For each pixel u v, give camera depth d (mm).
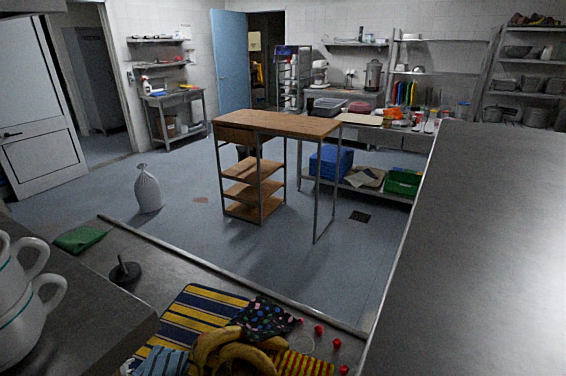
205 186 3550
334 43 4490
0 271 218
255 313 868
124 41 3980
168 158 4391
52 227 2782
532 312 152
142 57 4265
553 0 3290
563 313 151
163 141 4538
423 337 140
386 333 143
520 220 230
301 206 3120
